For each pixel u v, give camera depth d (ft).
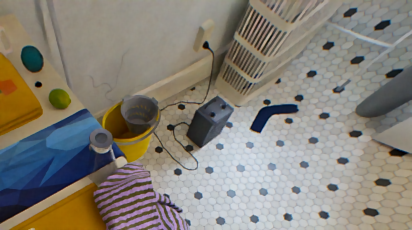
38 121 2.573
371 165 5.533
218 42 5.658
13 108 2.479
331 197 5.288
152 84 5.461
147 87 5.446
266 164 5.548
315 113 6.011
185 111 6.019
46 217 2.199
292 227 5.052
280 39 5.249
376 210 5.192
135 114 5.201
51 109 2.629
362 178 5.432
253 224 5.061
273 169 5.506
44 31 3.410
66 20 3.467
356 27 6.675
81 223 2.187
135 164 2.340
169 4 4.232
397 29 6.549
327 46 6.593
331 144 5.724
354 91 6.154
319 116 5.984
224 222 5.066
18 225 2.166
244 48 5.410
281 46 5.274
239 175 5.442
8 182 2.318
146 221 2.126
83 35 3.733
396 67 6.264
